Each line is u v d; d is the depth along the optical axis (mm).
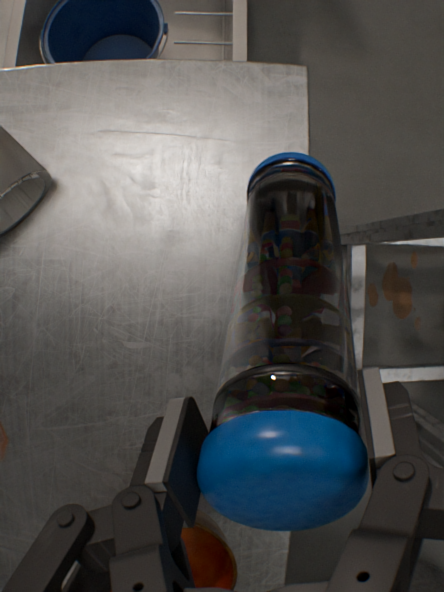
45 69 379
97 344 399
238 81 385
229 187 392
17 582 104
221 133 388
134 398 403
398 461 106
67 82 381
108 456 407
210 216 393
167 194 391
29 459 406
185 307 399
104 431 405
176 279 397
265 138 389
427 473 100
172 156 389
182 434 142
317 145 1260
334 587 79
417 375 1174
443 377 1177
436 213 695
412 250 1288
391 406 129
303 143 390
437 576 1294
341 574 81
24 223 390
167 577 95
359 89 1249
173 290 397
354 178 1269
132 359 401
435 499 98
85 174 388
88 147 386
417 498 96
